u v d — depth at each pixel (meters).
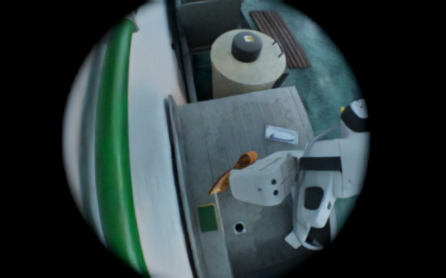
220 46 0.880
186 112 0.623
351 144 0.153
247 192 0.190
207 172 0.559
